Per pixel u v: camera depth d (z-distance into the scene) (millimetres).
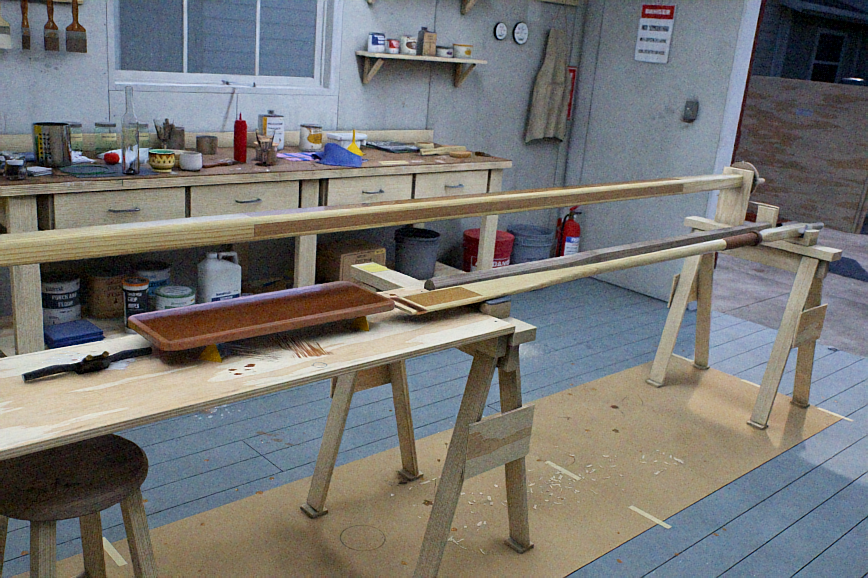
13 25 3258
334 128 4406
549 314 4903
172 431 3139
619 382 3986
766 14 15139
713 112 4940
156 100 3722
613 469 3151
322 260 4242
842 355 4654
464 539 2626
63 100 3458
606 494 2969
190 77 3923
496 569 2492
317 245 4261
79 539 2458
